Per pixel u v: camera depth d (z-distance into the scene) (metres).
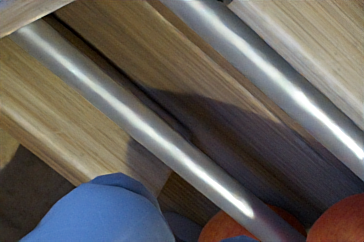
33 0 0.369
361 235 0.452
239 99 0.485
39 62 0.499
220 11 0.354
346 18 0.319
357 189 0.507
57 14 0.506
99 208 0.086
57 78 0.504
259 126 0.499
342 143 0.379
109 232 0.085
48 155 0.570
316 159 0.498
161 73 0.504
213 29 0.355
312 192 0.534
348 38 0.318
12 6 0.383
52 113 0.500
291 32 0.307
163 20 0.459
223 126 0.520
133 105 0.464
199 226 0.665
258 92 0.470
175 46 0.472
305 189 0.535
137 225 0.086
